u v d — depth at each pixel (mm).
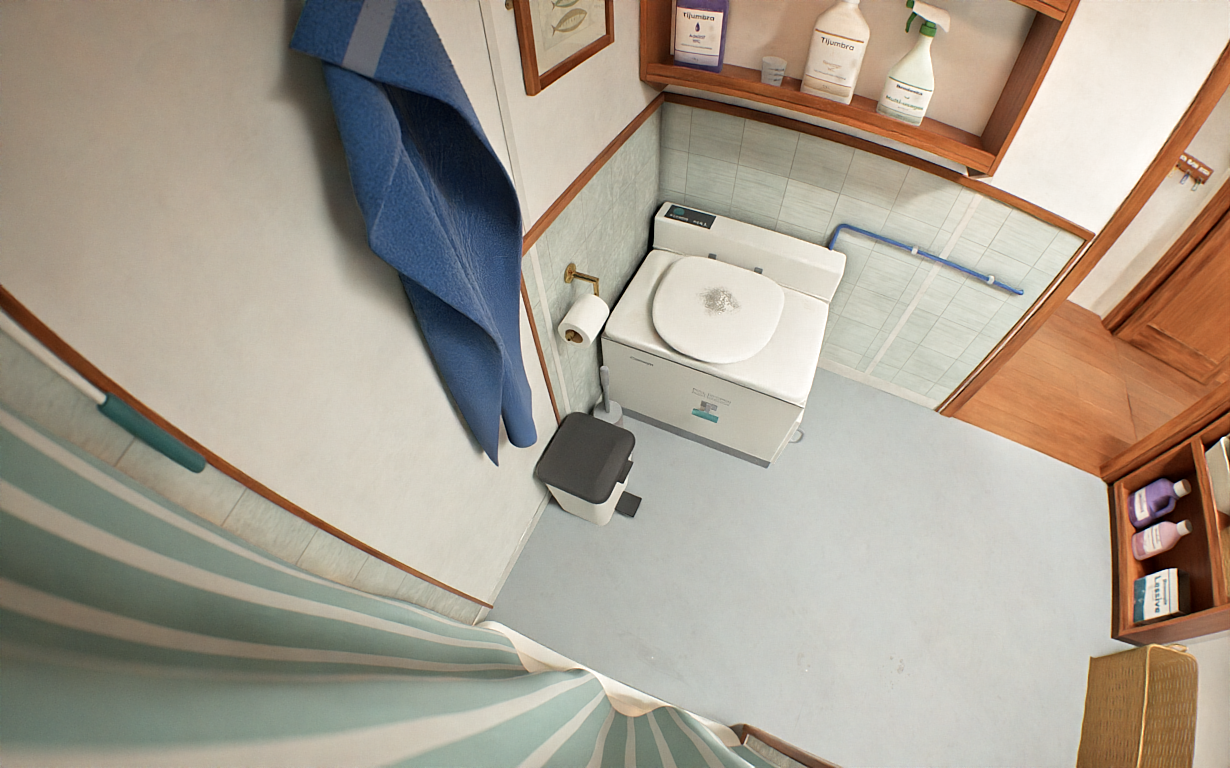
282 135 344
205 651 216
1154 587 1016
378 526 695
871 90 913
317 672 306
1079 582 1219
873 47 832
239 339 381
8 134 142
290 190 377
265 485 461
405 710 177
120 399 259
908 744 1035
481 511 1052
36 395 207
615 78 891
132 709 59
